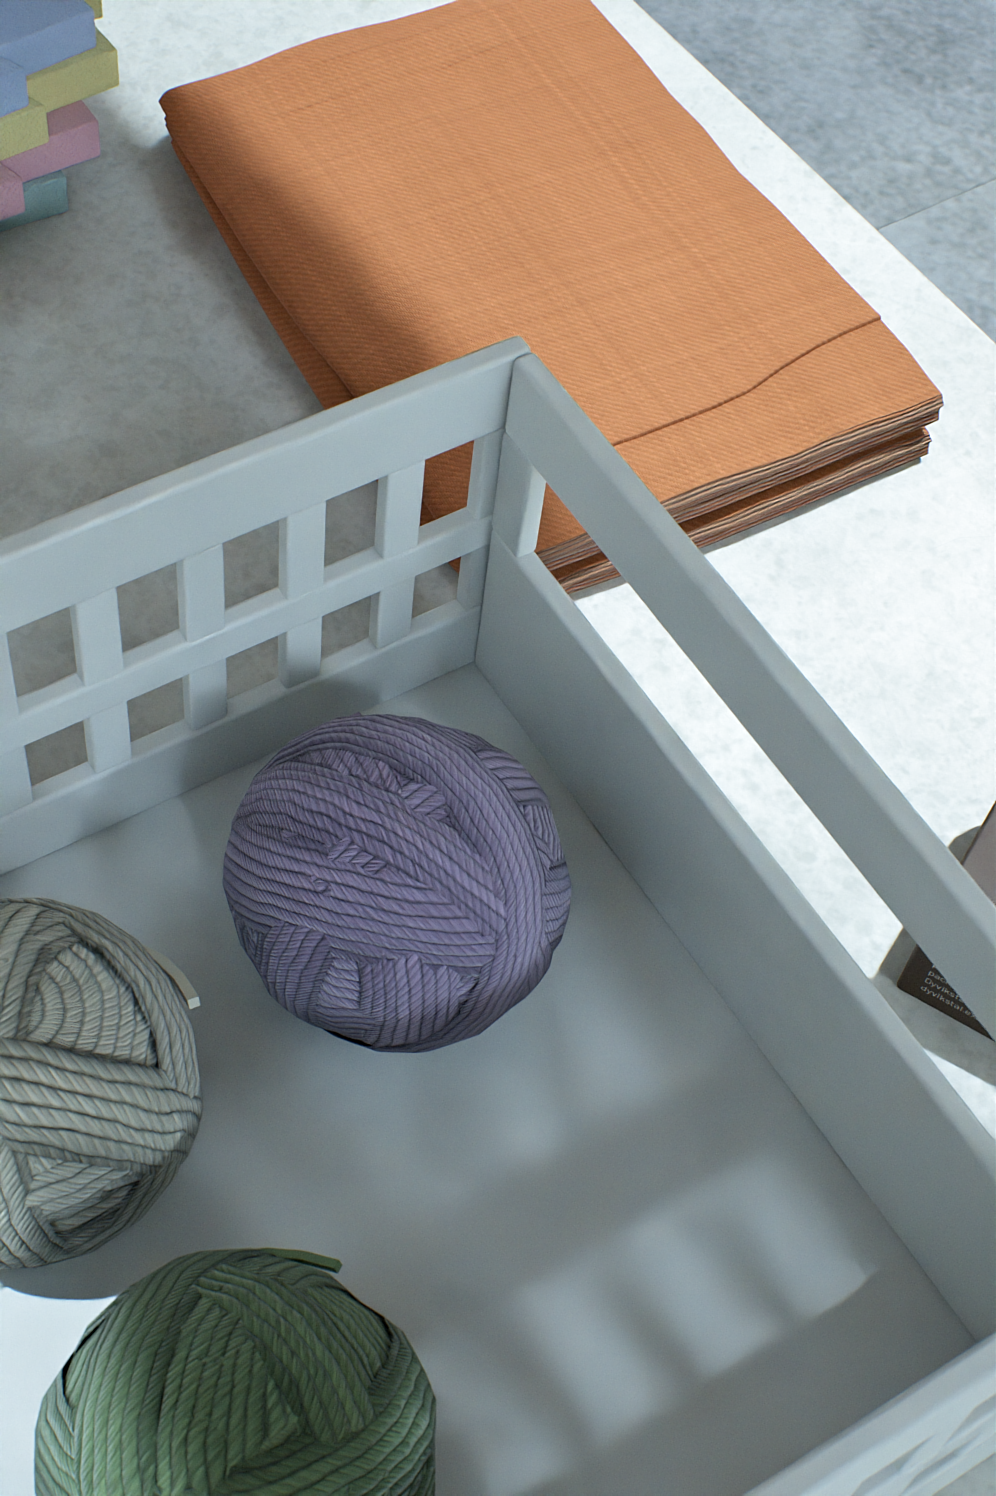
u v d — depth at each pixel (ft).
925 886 1.377
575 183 2.137
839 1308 1.585
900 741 1.903
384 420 1.554
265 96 2.182
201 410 2.055
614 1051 1.688
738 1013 1.703
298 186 2.102
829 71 3.354
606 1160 1.636
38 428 2.026
